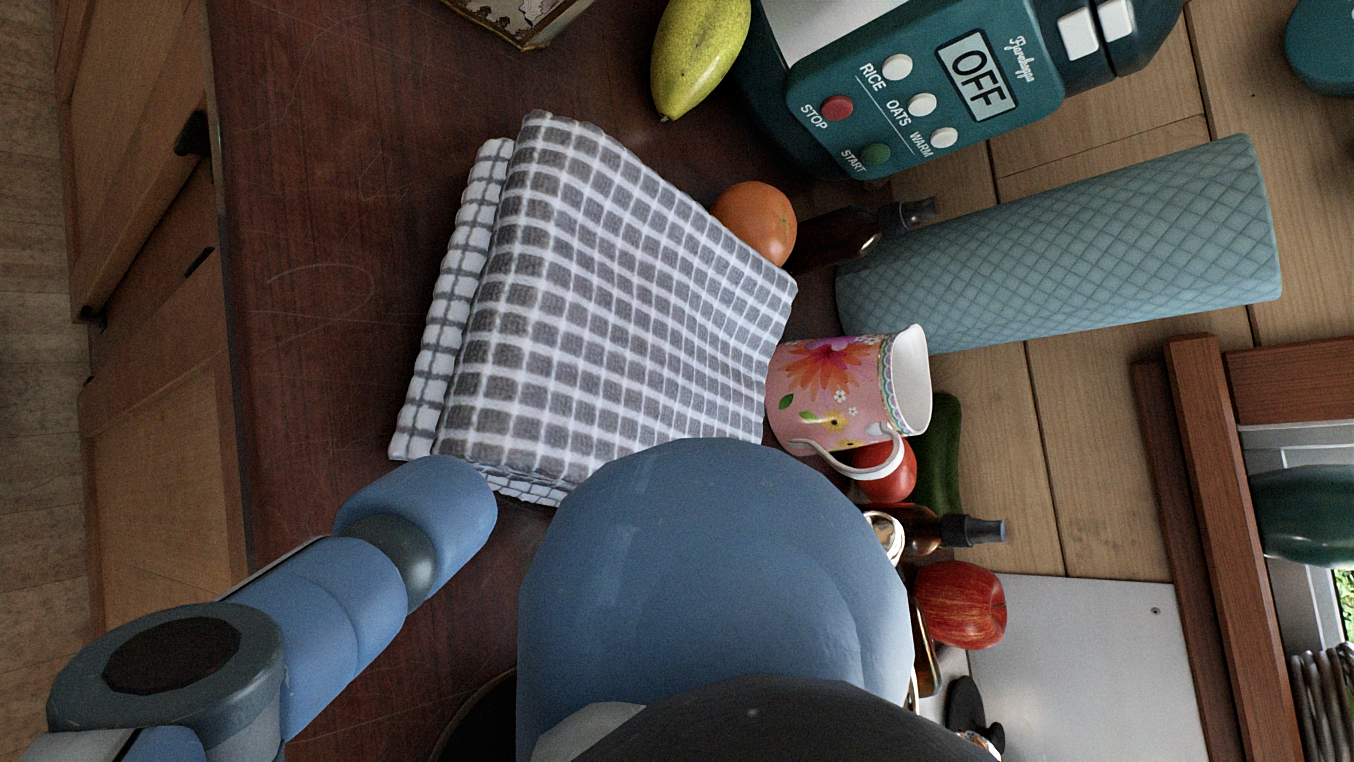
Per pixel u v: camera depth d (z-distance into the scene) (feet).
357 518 0.376
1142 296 1.352
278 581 0.290
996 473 2.088
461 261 0.804
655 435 0.830
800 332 1.610
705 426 0.932
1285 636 1.840
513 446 0.671
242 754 0.238
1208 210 1.241
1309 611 1.805
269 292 0.713
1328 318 1.566
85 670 0.227
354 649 0.294
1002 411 2.069
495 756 0.702
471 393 0.674
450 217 0.902
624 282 0.832
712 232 0.957
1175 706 1.787
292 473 0.702
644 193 0.858
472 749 0.729
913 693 1.238
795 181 1.720
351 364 0.768
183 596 1.480
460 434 0.664
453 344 0.772
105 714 0.211
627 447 0.782
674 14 1.203
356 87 0.827
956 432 1.883
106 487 2.234
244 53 0.733
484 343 0.692
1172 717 1.792
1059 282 1.424
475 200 0.836
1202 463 1.611
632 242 0.857
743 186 1.287
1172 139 1.755
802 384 1.372
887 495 1.574
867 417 1.305
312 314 0.743
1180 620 1.772
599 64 1.193
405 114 0.874
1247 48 1.646
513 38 1.026
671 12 1.211
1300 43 1.477
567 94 1.117
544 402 0.700
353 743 0.706
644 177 0.856
